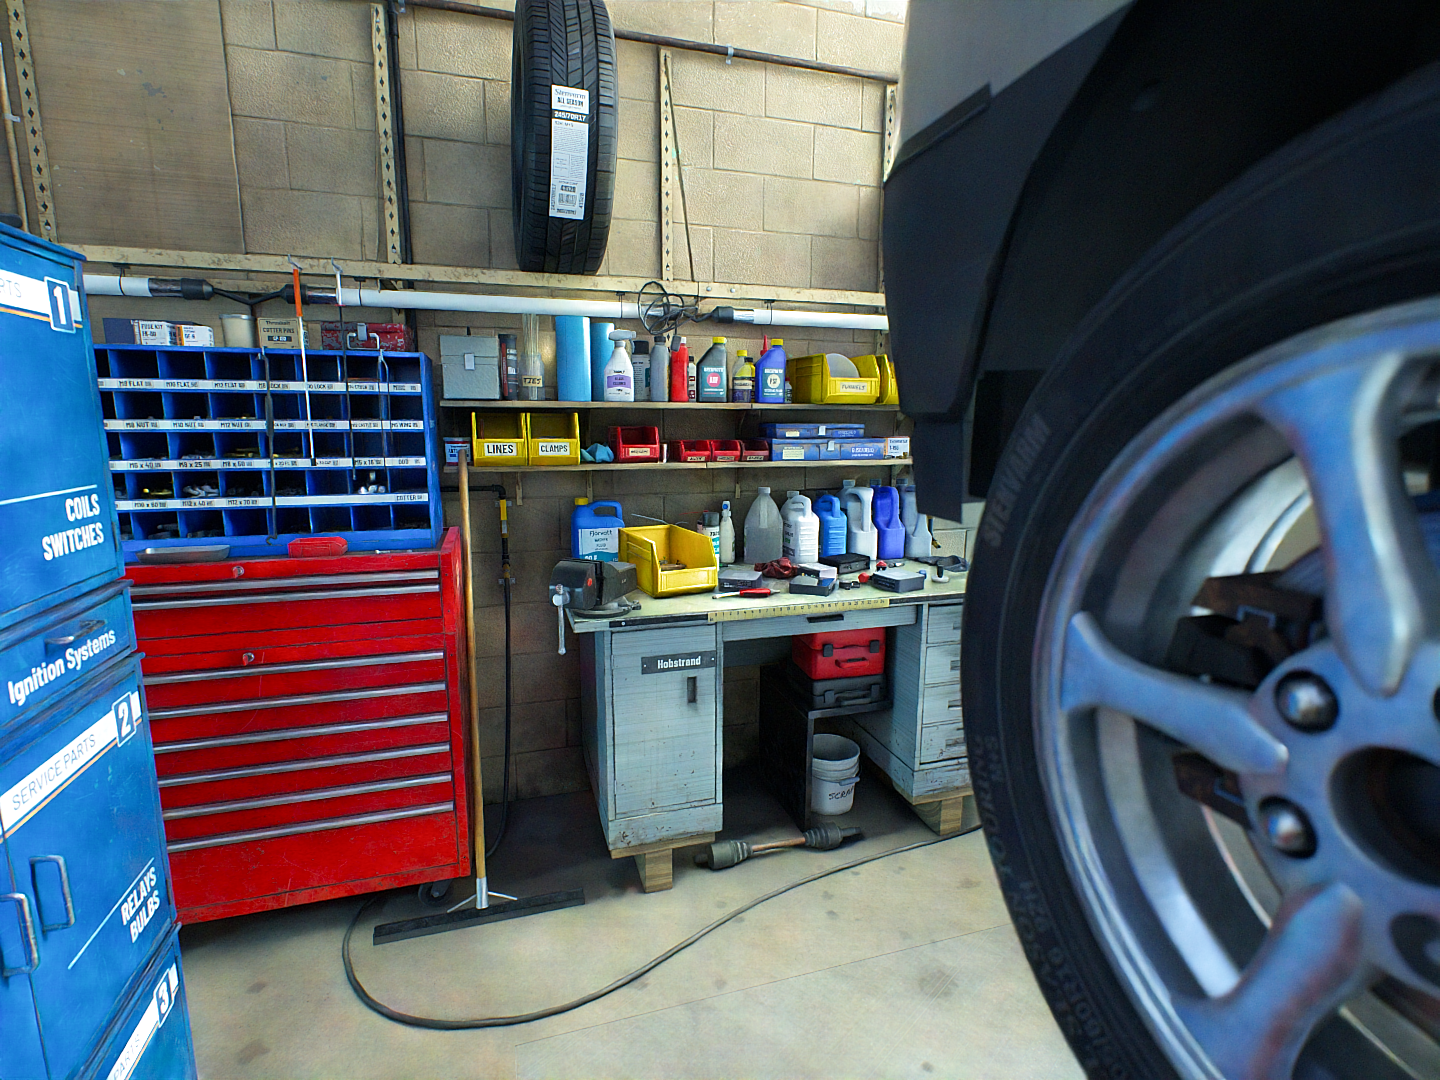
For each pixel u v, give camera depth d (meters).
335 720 2.012
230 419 1.935
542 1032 1.796
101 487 1.142
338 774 2.038
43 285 1.019
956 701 2.564
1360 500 0.324
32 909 0.930
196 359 2.111
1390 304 0.309
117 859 1.135
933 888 2.351
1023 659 0.529
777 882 2.377
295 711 1.977
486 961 2.028
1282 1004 0.369
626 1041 1.771
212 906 1.996
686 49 2.593
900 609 2.433
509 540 2.692
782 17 2.675
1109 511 0.454
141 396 1.995
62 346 1.057
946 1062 1.718
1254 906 0.466
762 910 2.243
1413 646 0.309
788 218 2.808
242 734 1.947
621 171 2.595
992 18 0.530
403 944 2.092
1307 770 0.350
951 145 0.583
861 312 2.965
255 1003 1.880
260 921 2.184
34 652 0.960
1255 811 0.379
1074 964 0.484
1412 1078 0.384
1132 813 0.493
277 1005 1.874
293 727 1.990
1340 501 0.332
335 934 2.131
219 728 1.927
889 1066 1.706
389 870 2.127
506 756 2.564
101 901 1.085
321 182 2.326
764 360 2.577
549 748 2.876
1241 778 0.386
